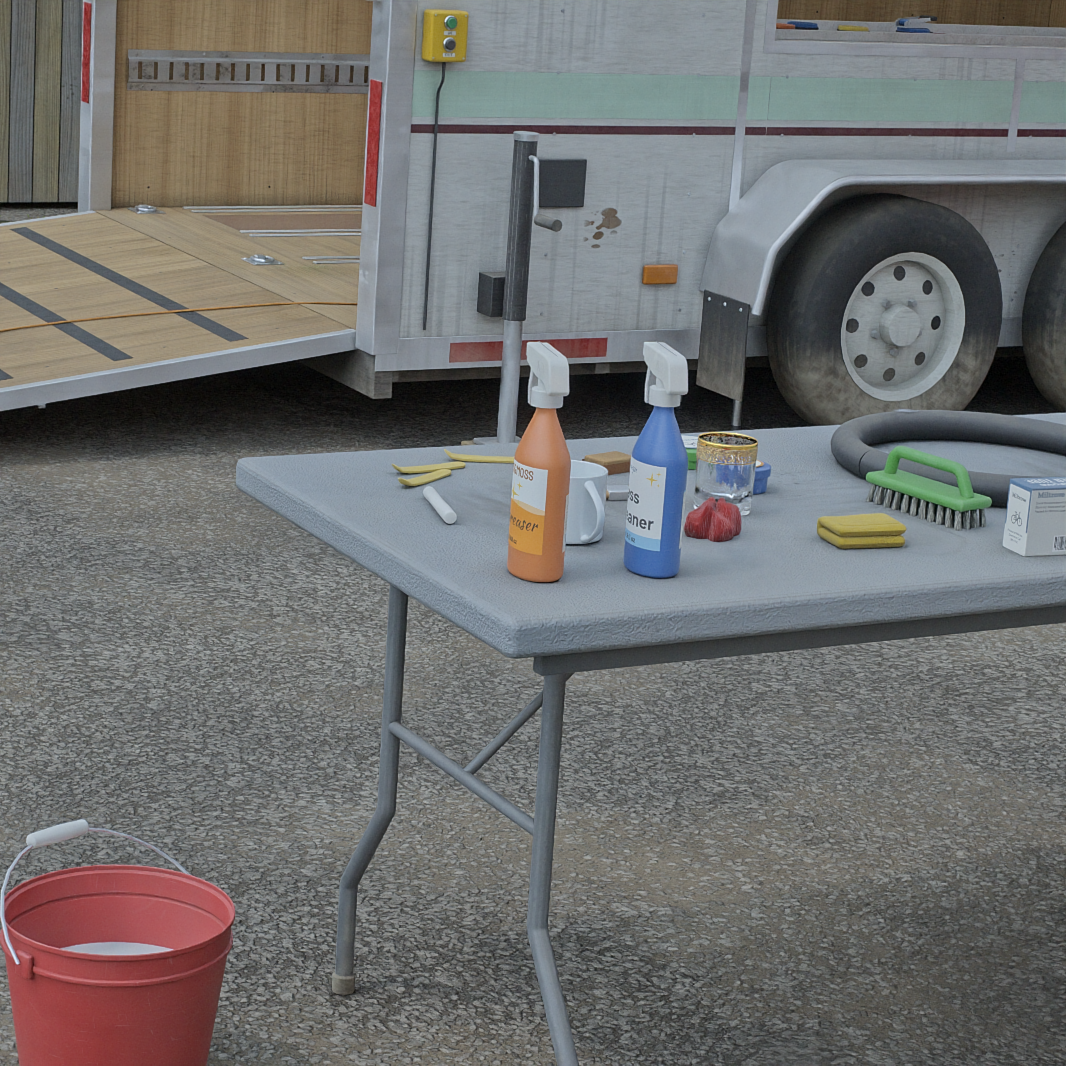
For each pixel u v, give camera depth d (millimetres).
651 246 7010
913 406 7266
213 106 8564
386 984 3768
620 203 6934
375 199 6621
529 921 3223
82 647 5138
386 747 3544
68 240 7987
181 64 8467
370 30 8752
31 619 5287
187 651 5158
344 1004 3696
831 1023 3743
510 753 4725
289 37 8626
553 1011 3194
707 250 7095
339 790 4492
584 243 6913
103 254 7781
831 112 7167
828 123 7173
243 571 5713
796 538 3321
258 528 6054
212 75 8525
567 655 2985
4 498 6156
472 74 6641
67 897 3423
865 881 4259
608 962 3891
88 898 3434
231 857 4178
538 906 3214
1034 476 3548
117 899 3444
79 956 3174
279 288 7292
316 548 5926
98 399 7206
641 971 3869
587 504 3206
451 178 6687
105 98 8333
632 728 4899
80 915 3432
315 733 4756
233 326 6892
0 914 3237
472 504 3375
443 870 4185
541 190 6801
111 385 6515
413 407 7374
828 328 7054
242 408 7219
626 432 7253
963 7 9831
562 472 3021
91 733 4678
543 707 3158
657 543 3086
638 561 3103
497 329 6857
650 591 3049
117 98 8408
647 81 6879
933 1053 3673
